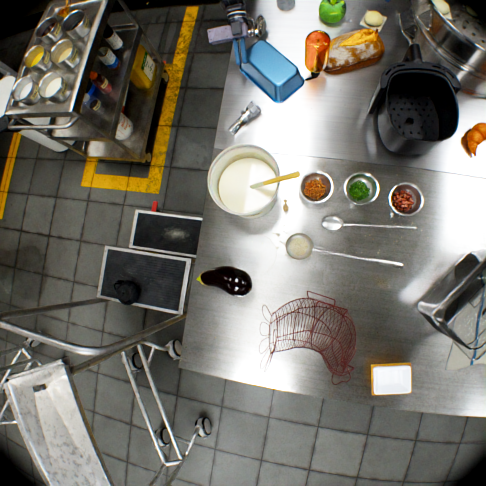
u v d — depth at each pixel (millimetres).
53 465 905
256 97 1015
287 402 1658
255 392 1694
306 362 906
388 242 899
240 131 1013
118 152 1800
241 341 946
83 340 1908
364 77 958
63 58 1211
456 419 1486
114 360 1857
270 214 968
